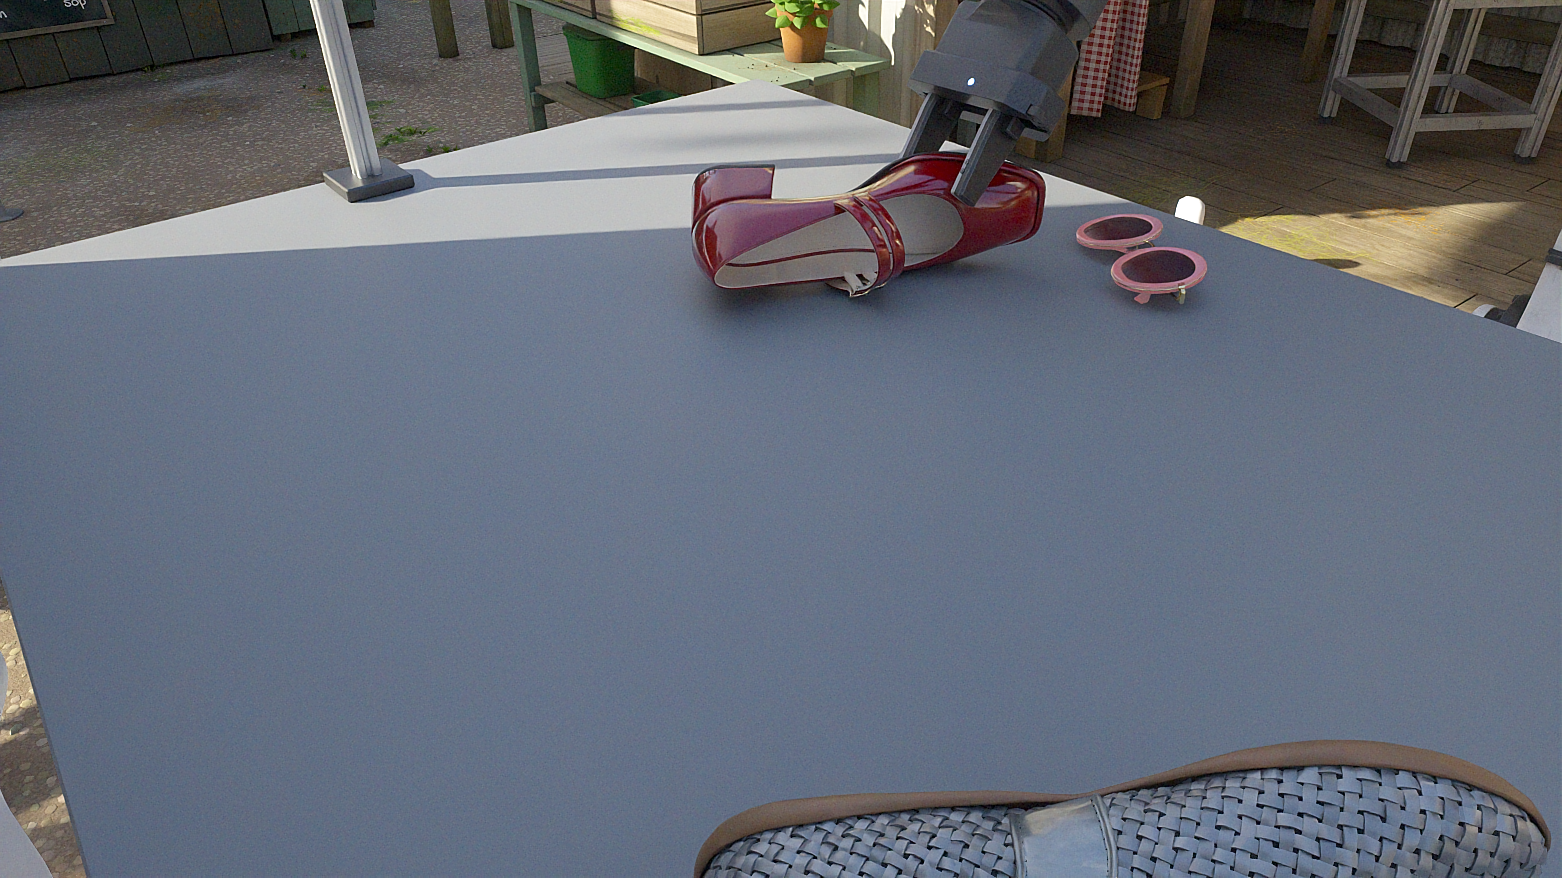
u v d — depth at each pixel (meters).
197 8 4.148
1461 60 3.206
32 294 0.783
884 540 0.527
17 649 1.502
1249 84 3.667
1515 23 3.593
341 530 0.542
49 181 3.109
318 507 0.559
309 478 0.581
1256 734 0.422
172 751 0.426
